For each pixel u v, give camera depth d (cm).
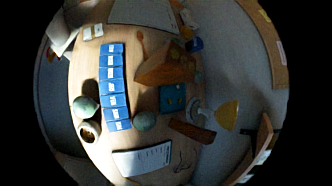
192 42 27.8
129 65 19.7
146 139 20.6
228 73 27.2
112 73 15.0
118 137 16.5
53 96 32.7
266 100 9.8
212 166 25.8
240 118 21.0
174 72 8.6
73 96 11.1
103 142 14.0
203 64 38.9
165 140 24.1
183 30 29.8
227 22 20.5
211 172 23.8
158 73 10.2
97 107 13.7
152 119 16.5
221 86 30.9
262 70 11.6
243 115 19.9
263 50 8.9
